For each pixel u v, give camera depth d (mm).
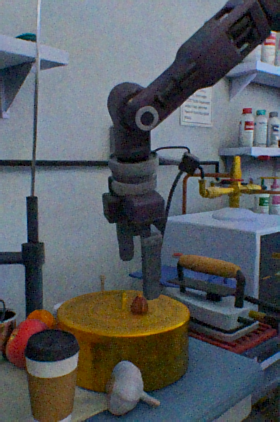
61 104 1262
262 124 1878
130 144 563
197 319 891
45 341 536
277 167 2213
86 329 623
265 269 1295
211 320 864
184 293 962
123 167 567
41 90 1212
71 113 1289
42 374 515
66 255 1324
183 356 668
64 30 1249
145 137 564
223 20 487
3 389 639
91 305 727
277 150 1890
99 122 1368
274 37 1841
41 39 1200
